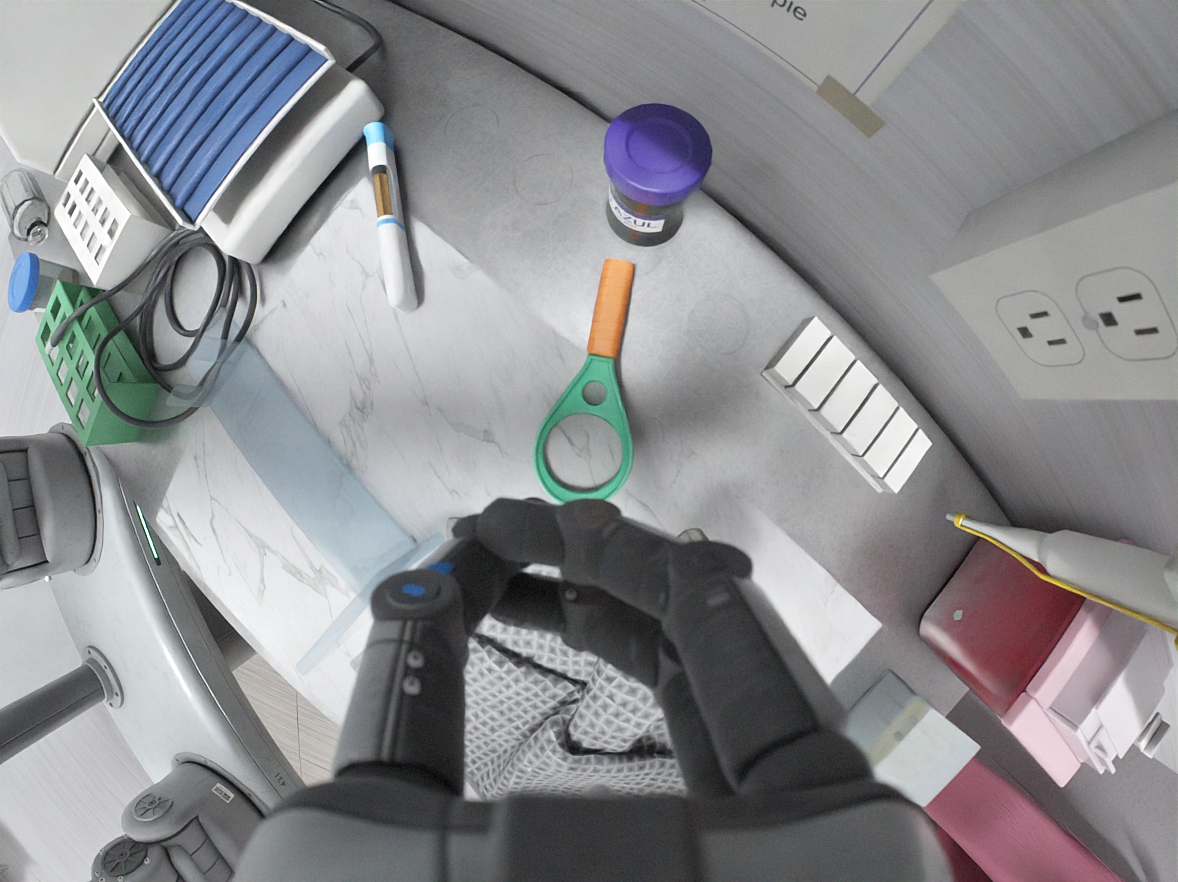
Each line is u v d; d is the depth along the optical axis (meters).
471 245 0.293
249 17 0.199
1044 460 0.225
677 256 0.293
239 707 0.412
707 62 0.187
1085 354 0.107
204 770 0.356
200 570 0.308
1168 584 0.092
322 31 0.280
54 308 0.246
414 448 0.299
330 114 0.240
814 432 0.299
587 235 0.292
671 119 0.199
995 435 0.258
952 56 0.097
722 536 0.301
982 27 0.079
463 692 0.082
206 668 0.395
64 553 0.301
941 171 0.144
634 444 0.297
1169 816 0.200
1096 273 0.083
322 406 0.298
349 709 0.068
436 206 0.292
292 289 0.293
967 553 0.304
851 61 0.130
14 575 0.236
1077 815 0.338
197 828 0.289
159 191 0.199
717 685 0.068
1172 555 0.091
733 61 0.175
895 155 0.157
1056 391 0.132
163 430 0.304
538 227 0.292
